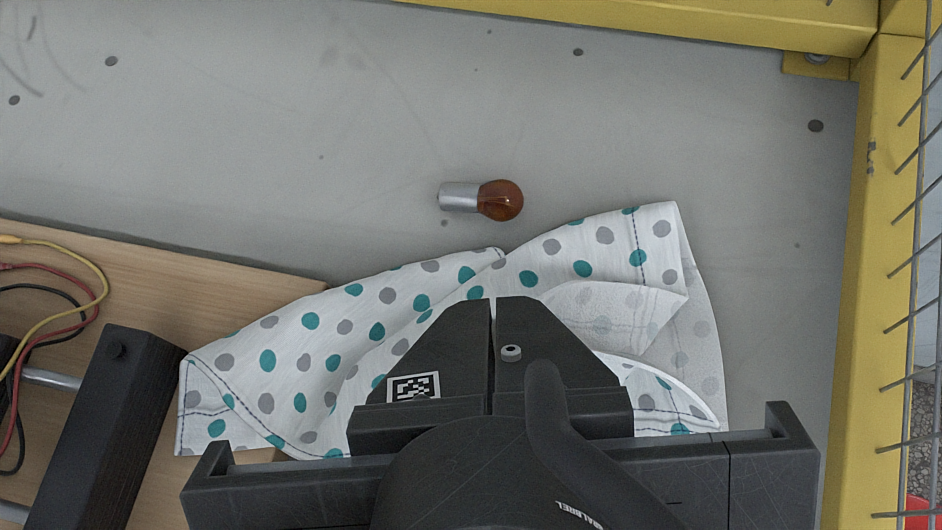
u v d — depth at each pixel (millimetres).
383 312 383
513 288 369
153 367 351
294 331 357
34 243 410
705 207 402
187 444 361
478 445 160
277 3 478
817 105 415
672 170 411
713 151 413
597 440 185
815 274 384
